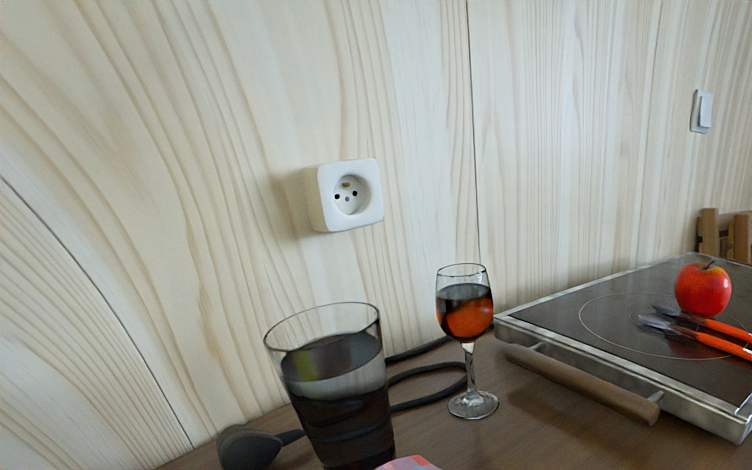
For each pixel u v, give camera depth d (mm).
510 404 405
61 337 269
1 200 233
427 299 516
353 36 313
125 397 311
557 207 598
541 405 403
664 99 648
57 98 232
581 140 564
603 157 614
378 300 467
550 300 517
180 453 366
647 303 514
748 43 756
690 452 347
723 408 329
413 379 445
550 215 596
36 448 285
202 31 257
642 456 344
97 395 297
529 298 648
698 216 926
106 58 237
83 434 300
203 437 379
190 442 373
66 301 264
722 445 354
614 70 539
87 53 233
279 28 280
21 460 282
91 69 236
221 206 305
